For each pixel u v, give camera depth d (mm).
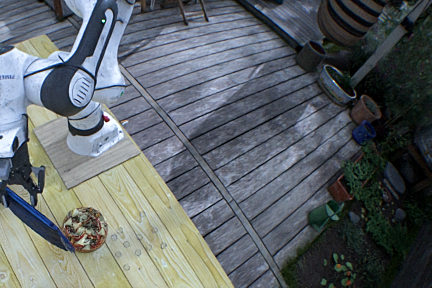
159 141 2123
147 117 2198
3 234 945
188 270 917
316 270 1804
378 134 2208
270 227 1912
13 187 1002
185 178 2022
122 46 2499
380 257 1838
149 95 2278
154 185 1016
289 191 2024
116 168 1035
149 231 959
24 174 573
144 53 2472
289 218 1939
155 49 2501
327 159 2196
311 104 2380
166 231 960
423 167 1787
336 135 2262
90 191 1002
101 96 710
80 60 421
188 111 2235
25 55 444
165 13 2757
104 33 438
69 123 923
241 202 1975
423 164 1772
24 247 932
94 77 452
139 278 906
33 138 1073
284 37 2736
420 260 1499
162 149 2098
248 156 2110
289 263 1802
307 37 2692
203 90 2329
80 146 1001
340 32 2072
